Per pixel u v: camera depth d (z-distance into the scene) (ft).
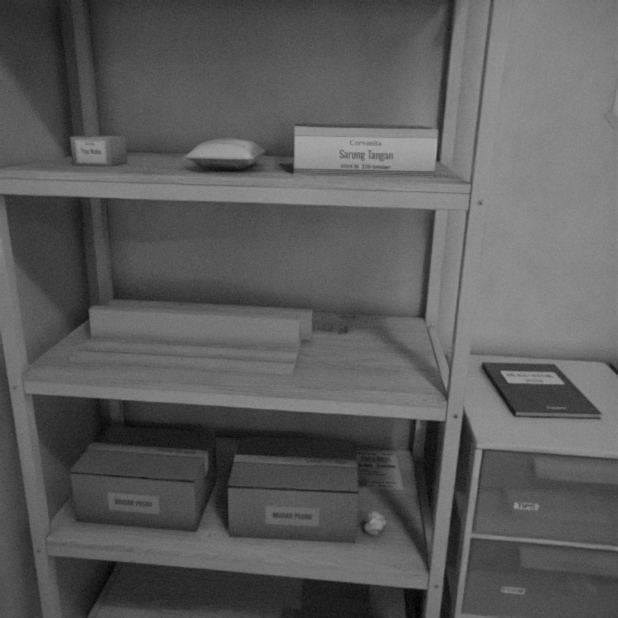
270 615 4.538
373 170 3.002
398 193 2.796
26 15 3.569
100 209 4.238
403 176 3.008
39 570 3.750
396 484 4.271
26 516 3.852
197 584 4.813
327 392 3.175
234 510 3.655
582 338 4.313
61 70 4.003
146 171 3.012
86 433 4.665
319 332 4.012
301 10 3.809
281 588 4.790
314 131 2.950
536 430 3.361
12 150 3.488
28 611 3.947
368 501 4.085
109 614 4.521
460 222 4.136
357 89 3.926
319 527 3.666
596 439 3.285
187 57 3.968
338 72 3.905
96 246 4.330
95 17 3.946
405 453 4.659
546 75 3.790
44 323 3.945
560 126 3.877
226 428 4.850
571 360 4.311
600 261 4.127
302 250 4.311
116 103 4.110
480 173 2.724
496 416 3.503
